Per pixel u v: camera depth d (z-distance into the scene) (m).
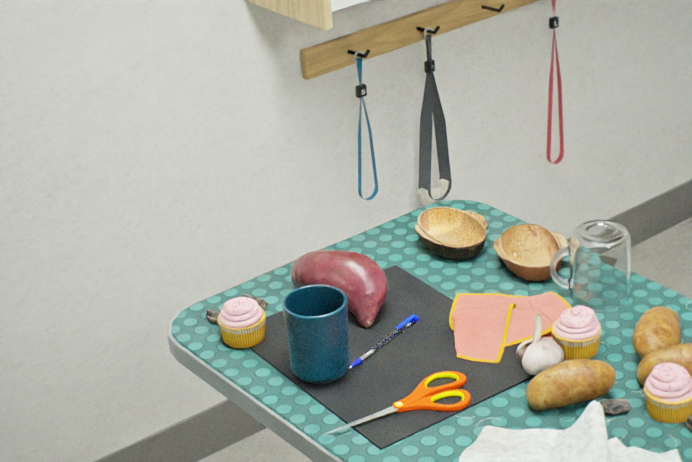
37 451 2.763
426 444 1.674
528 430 1.669
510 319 1.867
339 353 1.768
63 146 2.582
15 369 2.671
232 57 2.751
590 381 1.689
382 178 3.097
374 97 3.008
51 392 2.739
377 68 2.988
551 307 1.913
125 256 2.746
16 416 2.706
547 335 1.860
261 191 2.902
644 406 1.711
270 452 3.037
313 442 1.697
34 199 2.580
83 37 2.535
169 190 2.760
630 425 1.679
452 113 3.165
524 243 2.068
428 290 1.980
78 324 2.728
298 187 2.959
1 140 2.500
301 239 3.010
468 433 1.687
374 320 1.920
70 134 2.583
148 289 2.805
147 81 2.649
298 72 2.862
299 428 1.719
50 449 2.781
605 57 3.422
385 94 3.025
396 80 3.031
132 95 2.639
